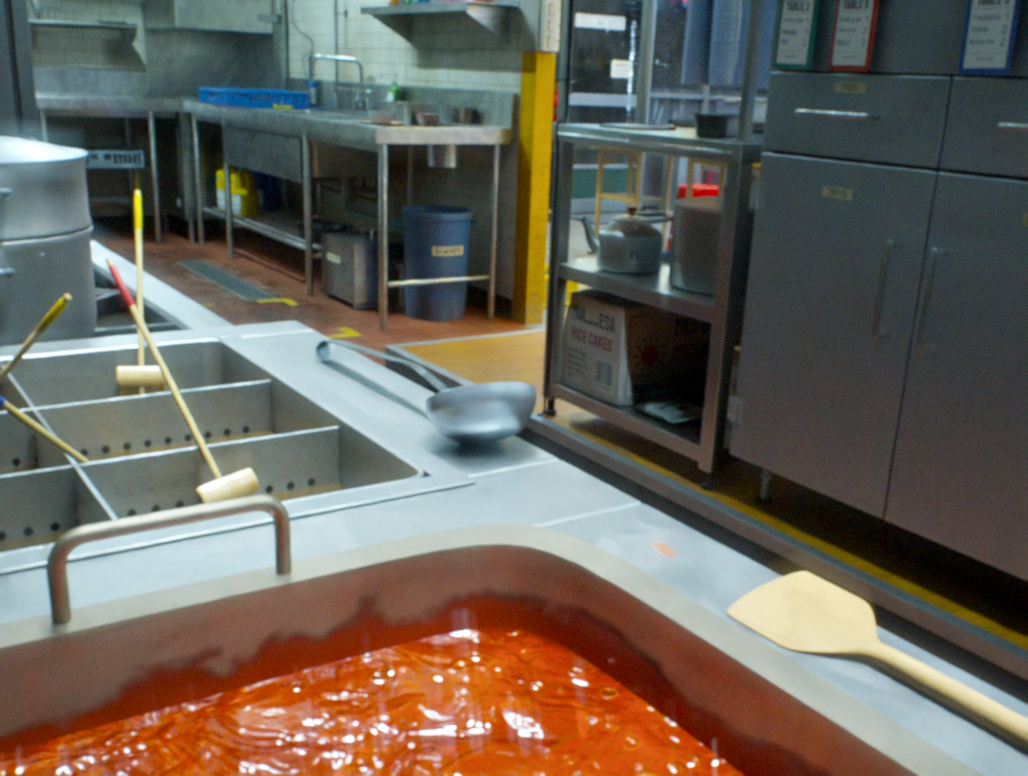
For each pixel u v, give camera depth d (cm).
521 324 508.2
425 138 466.5
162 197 719.5
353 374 95.5
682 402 257.6
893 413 192.6
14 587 54.7
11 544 71.5
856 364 197.9
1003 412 174.6
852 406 200.1
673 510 239.5
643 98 273.6
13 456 83.8
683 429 247.7
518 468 74.4
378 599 59.1
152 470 75.4
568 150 263.8
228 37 730.4
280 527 55.8
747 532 220.6
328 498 67.0
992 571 203.7
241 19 669.0
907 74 193.1
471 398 73.8
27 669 49.4
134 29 673.3
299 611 56.6
